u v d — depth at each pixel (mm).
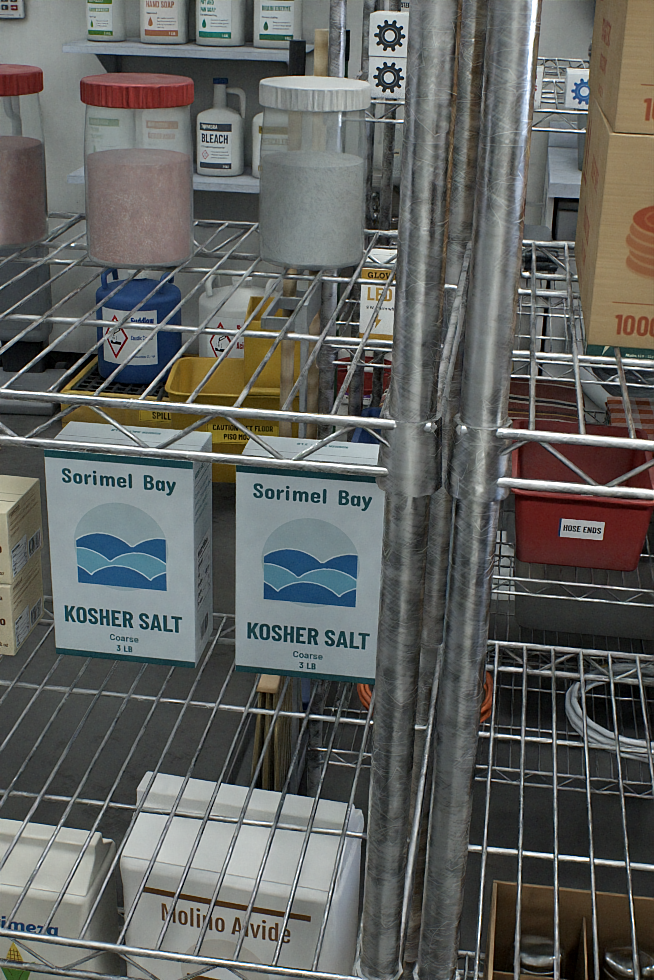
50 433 4289
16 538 1168
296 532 1116
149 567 1146
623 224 790
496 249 645
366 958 833
